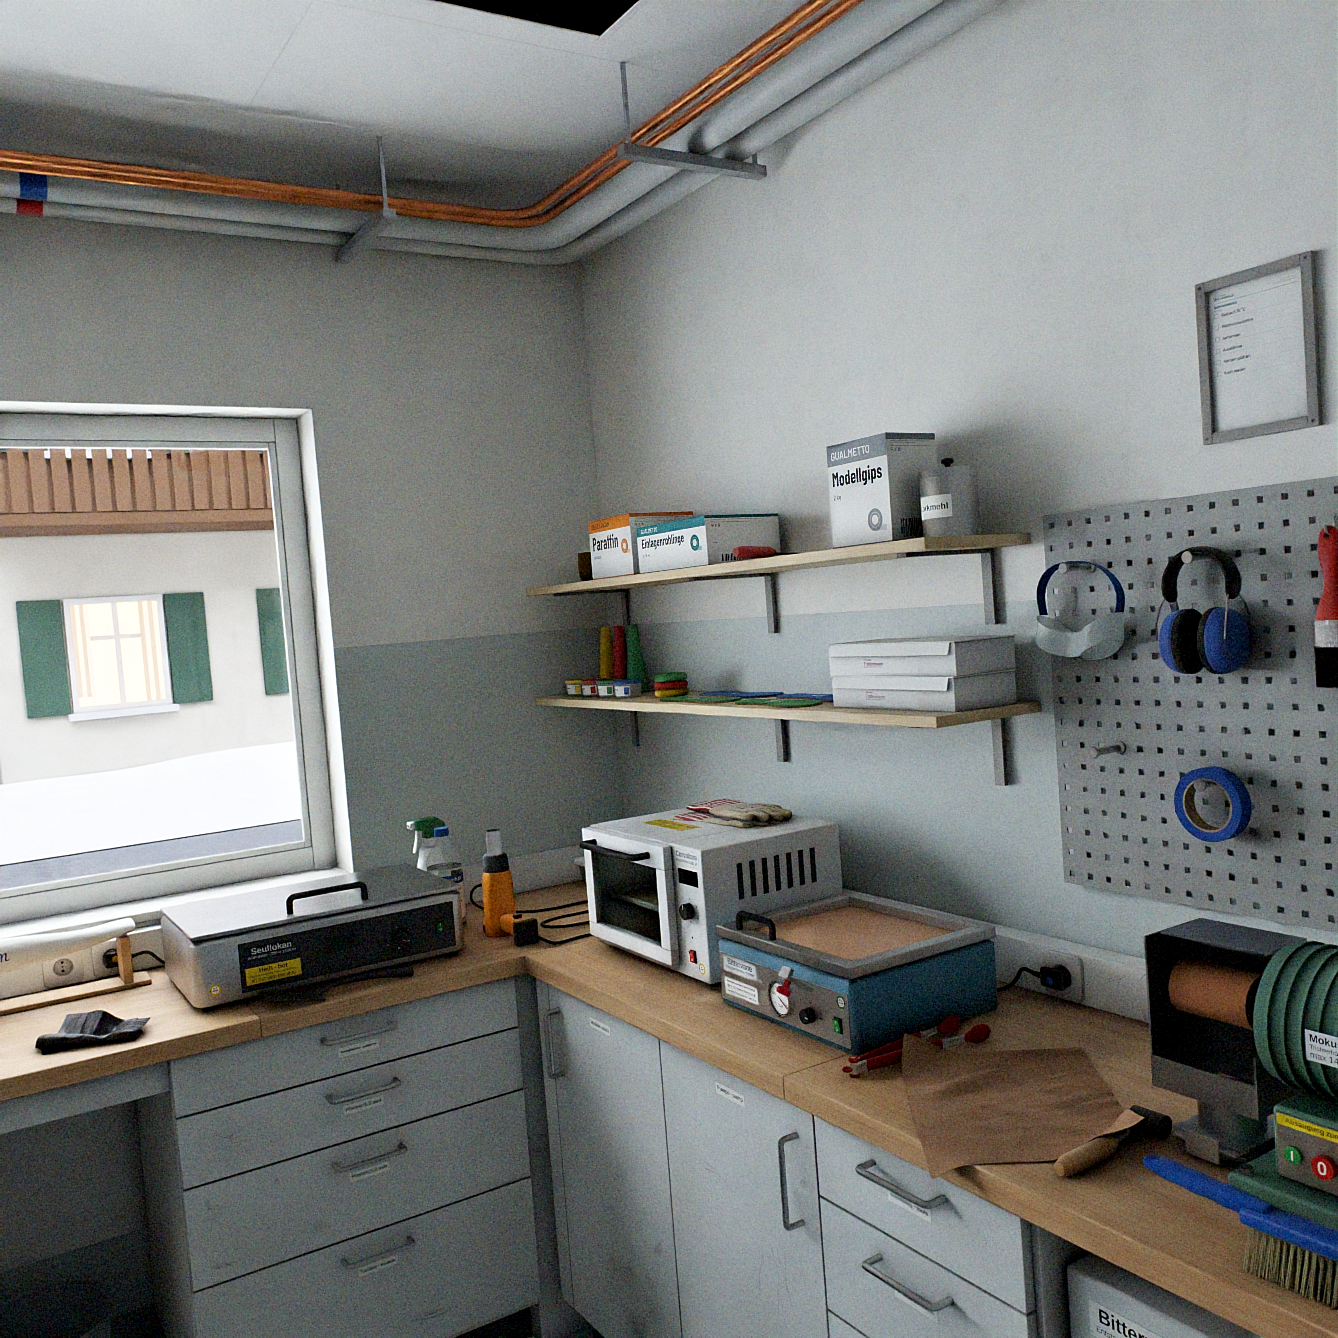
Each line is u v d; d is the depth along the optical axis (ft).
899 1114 5.576
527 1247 8.802
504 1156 8.703
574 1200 8.533
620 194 9.142
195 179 8.383
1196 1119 5.093
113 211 8.740
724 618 9.780
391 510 10.282
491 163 9.666
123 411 9.430
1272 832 5.888
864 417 8.167
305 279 9.890
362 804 10.156
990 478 7.280
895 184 7.726
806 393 8.657
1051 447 6.878
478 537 10.706
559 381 11.127
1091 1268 4.917
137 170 8.181
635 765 11.216
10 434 9.139
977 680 6.876
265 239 9.720
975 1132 5.319
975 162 7.157
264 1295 7.808
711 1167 6.926
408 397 10.359
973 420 7.352
